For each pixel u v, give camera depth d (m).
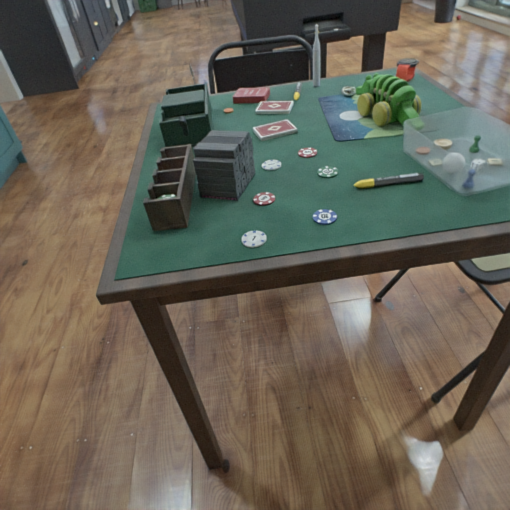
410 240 0.571
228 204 0.693
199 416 0.868
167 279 0.564
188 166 0.714
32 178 2.537
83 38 4.332
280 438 1.106
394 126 0.853
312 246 0.581
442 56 3.510
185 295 0.631
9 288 1.729
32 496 1.060
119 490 1.048
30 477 1.099
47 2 3.528
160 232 0.650
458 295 1.426
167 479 1.056
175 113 0.912
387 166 0.732
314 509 0.966
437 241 0.563
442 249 0.567
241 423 1.151
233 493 1.013
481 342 1.269
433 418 1.102
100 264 1.788
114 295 0.560
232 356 1.332
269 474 1.038
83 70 4.279
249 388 1.234
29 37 3.647
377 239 0.577
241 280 0.566
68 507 1.030
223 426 1.150
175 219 0.641
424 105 0.925
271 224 0.634
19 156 2.704
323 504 0.972
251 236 0.610
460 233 0.570
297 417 1.146
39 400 1.284
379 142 0.808
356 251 0.565
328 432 1.104
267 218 0.648
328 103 0.994
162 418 1.190
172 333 0.701
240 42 1.409
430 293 1.447
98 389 1.291
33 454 1.148
